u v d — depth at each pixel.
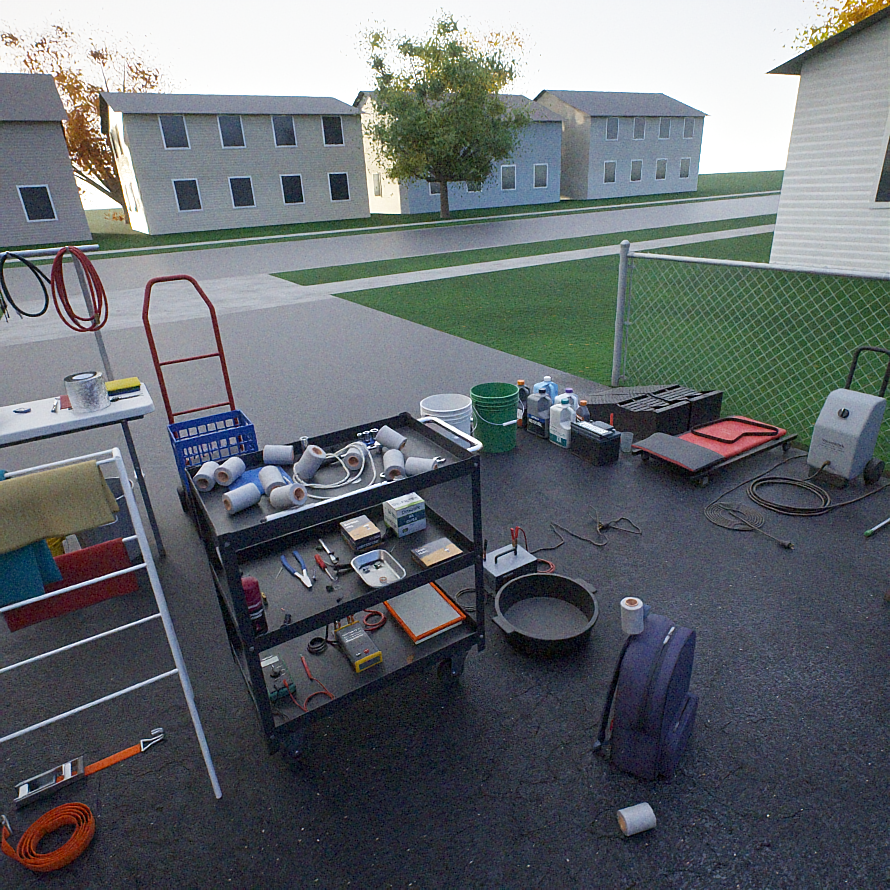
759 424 3.551
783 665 1.996
